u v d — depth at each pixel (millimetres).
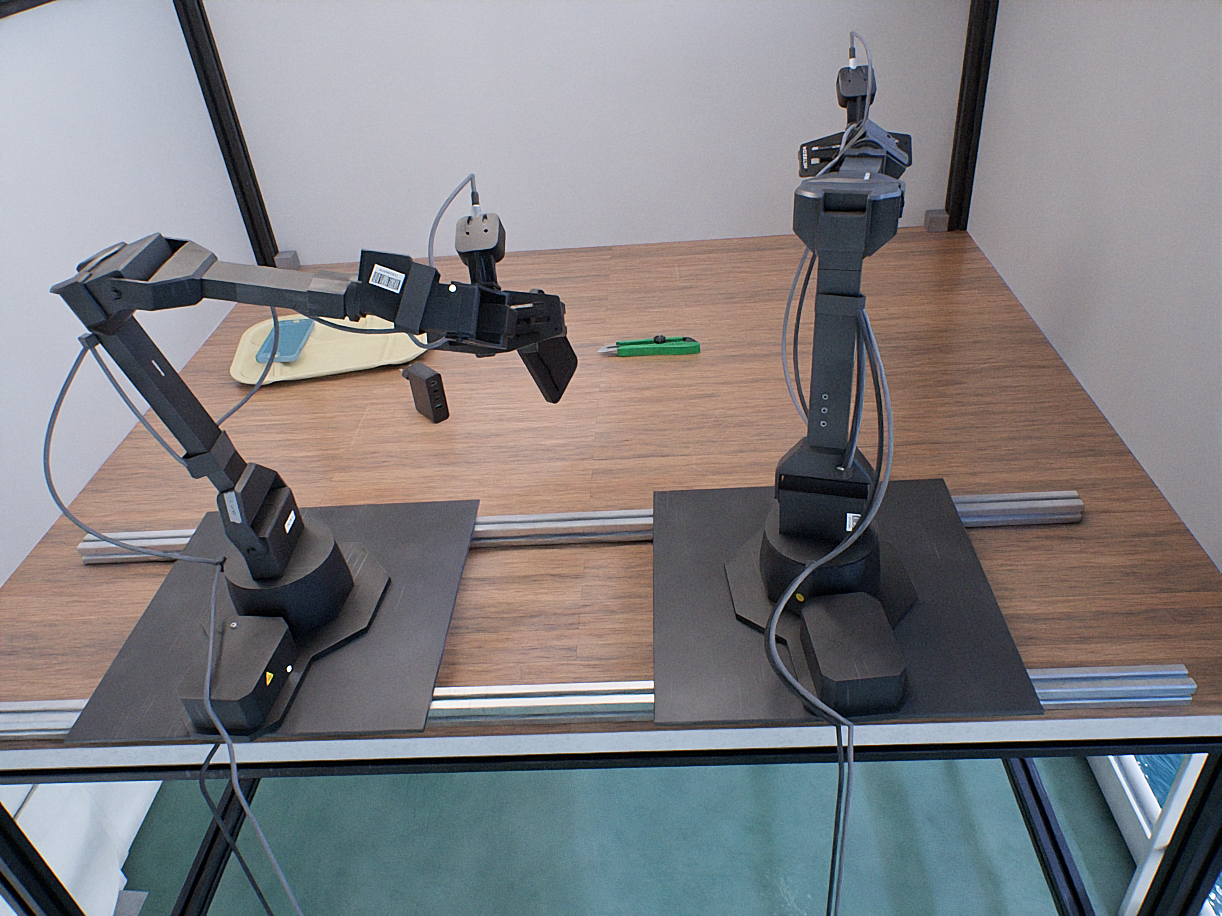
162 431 1531
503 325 919
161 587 1152
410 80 1848
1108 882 1716
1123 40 1253
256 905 1806
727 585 1079
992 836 1807
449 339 899
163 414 933
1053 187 1504
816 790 1919
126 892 1842
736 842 1837
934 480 1210
